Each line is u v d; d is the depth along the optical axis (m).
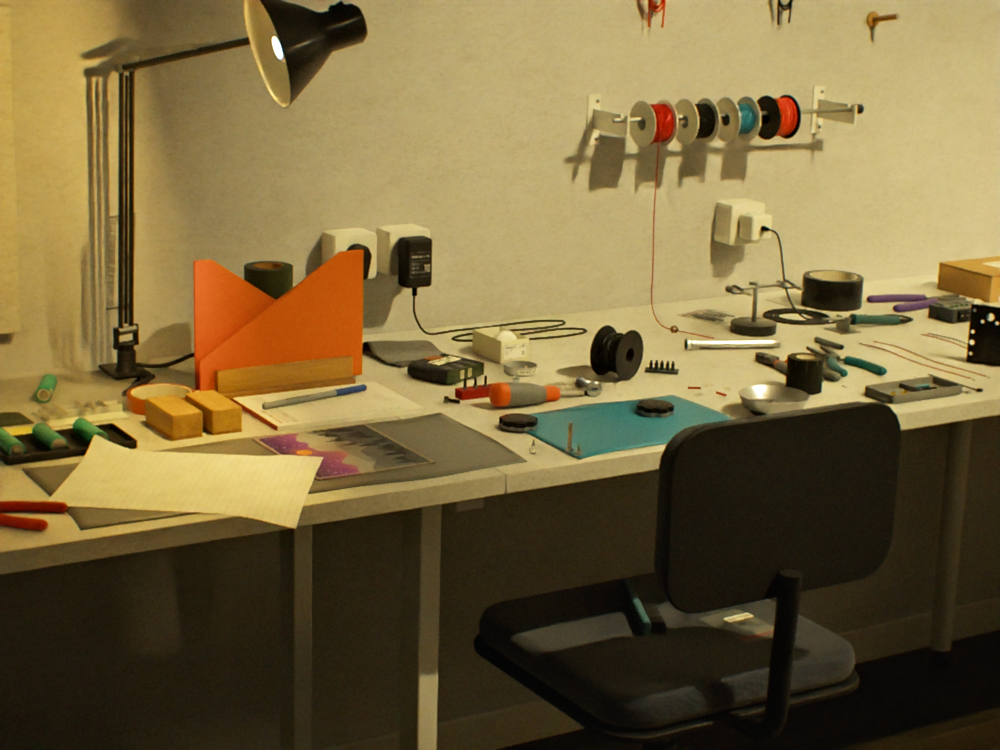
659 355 2.879
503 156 3.012
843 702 3.490
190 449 2.346
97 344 2.737
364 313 2.949
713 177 3.233
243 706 2.998
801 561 2.363
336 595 3.039
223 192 2.783
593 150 3.096
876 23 3.333
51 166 2.643
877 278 3.476
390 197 2.925
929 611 3.746
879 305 3.262
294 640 2.843
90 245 2.698
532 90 3.011
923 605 3.734
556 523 3.230
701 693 2.390
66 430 2.383
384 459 2.322
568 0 3.007
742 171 3.261
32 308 2.676
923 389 2.703
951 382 2.718
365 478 2.254
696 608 2.293
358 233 2.864
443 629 3.161
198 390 2.615
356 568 3.047
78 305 2.709
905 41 3.381
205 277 2.552
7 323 2.639
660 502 2.261
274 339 2.608
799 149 3.314
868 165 3.403
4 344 2.667
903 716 3.439
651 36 3.103
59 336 2.705
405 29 2.873
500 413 2.547
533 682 2.498
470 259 3.024
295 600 2.827
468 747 3.234
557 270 3.113
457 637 3.179
